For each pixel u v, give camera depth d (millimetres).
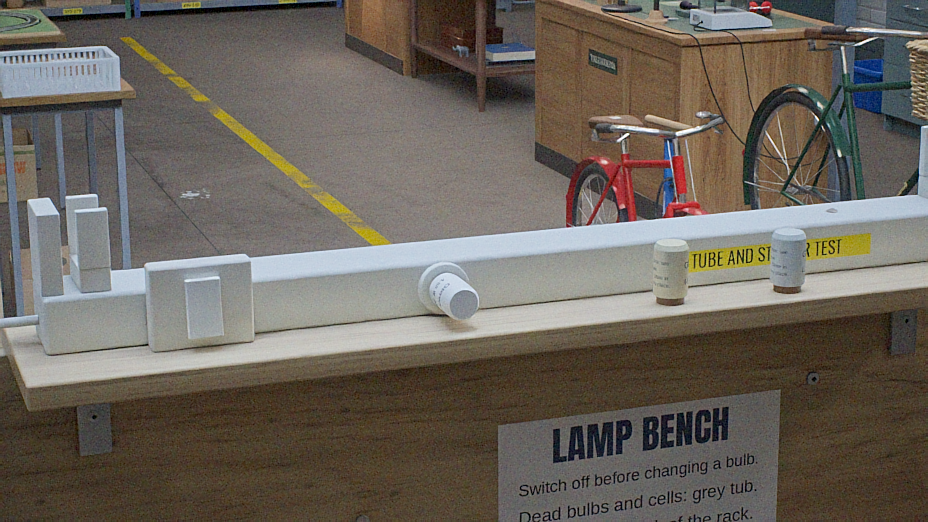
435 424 1258
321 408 1229
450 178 8349
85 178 8422
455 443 1266
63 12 13264
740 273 1227
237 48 12048
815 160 7391
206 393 1200
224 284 1100
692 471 1331
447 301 1123
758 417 1338
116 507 1199
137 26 13055
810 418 1353
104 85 5901
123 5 13392
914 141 9026
